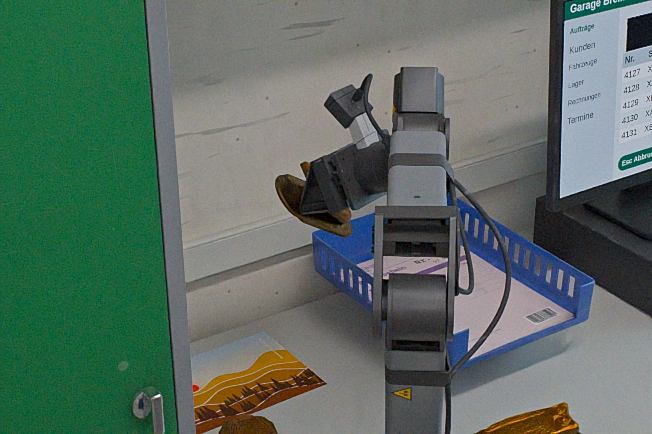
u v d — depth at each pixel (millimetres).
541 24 2083
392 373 1285
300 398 1768
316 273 2023
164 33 1137
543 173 2221
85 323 1210
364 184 1548
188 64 1751
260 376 1816
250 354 1866
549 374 1813
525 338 1755
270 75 1831
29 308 1170
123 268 1209
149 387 1265
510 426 1659
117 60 1122
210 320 1943
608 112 1876
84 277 1189
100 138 1143
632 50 1861
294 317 1956
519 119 2139
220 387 1793
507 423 1666
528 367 1829
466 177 2095
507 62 2074
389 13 1905
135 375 1265
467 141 2093
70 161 1135
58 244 1161
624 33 1842
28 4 1058
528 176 2179
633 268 1945
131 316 1235
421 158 1345
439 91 1513
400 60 1951
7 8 1049
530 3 2052
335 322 1942
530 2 2051
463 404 1751
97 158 1149
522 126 2149
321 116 1909
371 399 1764
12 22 1056
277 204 1928
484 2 1998
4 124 1087
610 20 1819
